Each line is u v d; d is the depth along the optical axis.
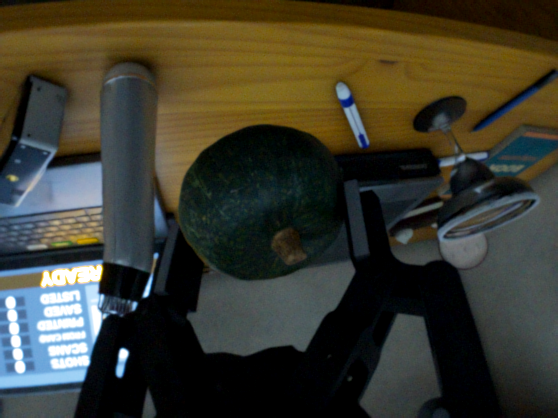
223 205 0.121
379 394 0.798
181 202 0.134
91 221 0.438
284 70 0.297
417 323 0.900
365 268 0.109
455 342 0.085
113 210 0.198
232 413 0.094
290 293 0.872
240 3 0.254
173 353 0.109
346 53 0.291
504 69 0.346
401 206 0.510
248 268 0.137
